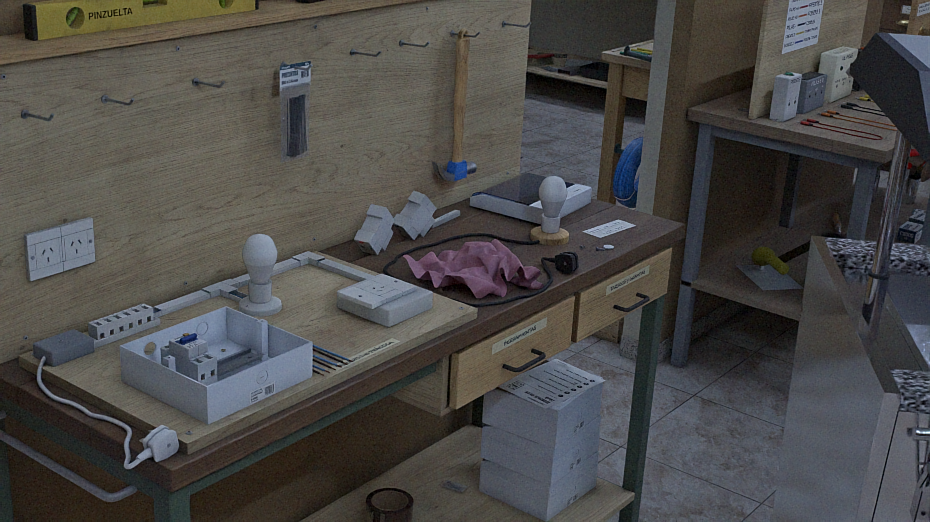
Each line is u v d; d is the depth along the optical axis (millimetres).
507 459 2771
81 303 1981
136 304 2072
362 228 2391
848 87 3946
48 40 1837
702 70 3723
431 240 2495
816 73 3772
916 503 1983
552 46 7782
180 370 1772
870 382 1995
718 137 3934
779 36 3602
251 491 2585
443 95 2586
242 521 2587
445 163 2654
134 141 1980
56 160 1873
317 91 2283
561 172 5946
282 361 1802
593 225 2632
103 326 1920
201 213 2134
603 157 4559
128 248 2027
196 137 2080
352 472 2850
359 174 2439
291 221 2319
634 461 2866
